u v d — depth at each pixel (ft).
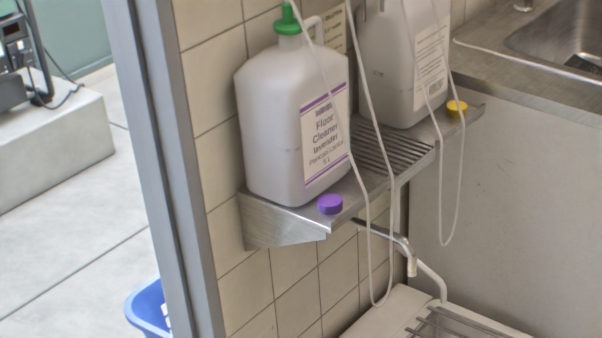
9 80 9.704
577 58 7.238
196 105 4.823
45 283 9.110
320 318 6.849
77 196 10.312
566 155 6.219
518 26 6.935
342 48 5.755
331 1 5.487
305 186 5.187
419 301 7.446
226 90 4.981
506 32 6.841
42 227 9.834
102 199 10.284
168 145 4.890
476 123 6.473
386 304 7.402
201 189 5.123
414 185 7.134
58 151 10.289
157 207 5.206
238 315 5.899
